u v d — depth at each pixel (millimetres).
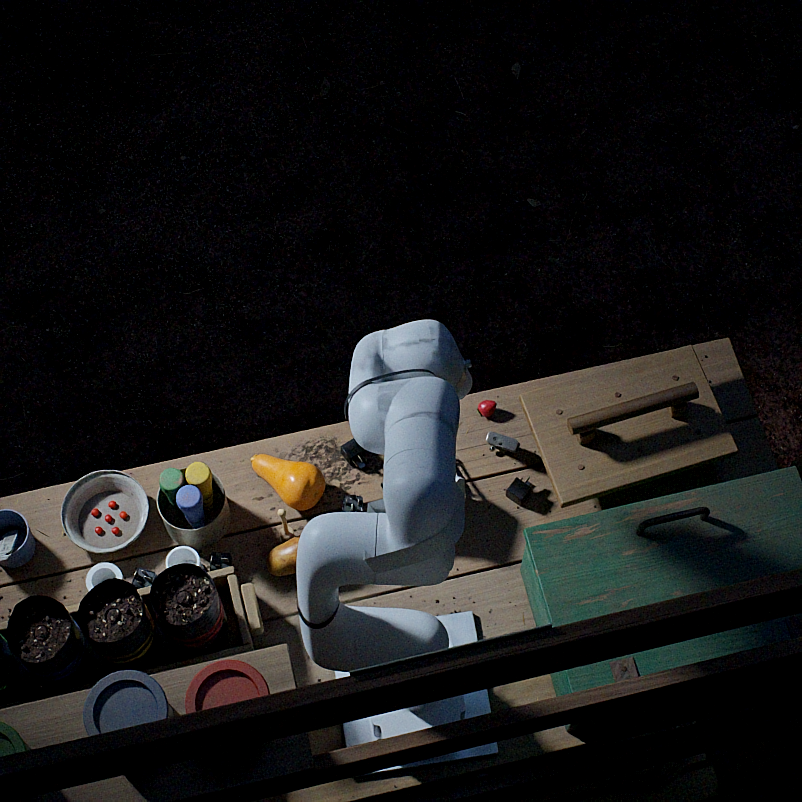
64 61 3518
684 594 2006
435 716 2005
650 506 2059
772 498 2064
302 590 1737
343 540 1683
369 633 1838
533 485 2234
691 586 2011
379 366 1792
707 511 2022
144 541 2197
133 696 1744
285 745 1794
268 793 1845
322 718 1576
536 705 1835
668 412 2203
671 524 2048
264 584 2170
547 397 2217
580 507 2219
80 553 2189
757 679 2071
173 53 3526
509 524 2208
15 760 1492
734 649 1975
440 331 1791
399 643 1835
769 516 2053
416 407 1704
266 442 2263
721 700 2099
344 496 2202
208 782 1775
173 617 1976
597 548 2034
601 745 2589
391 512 1645
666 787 2582
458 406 1743
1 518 2166
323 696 1520
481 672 1562
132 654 2004
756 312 3238
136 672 1750
